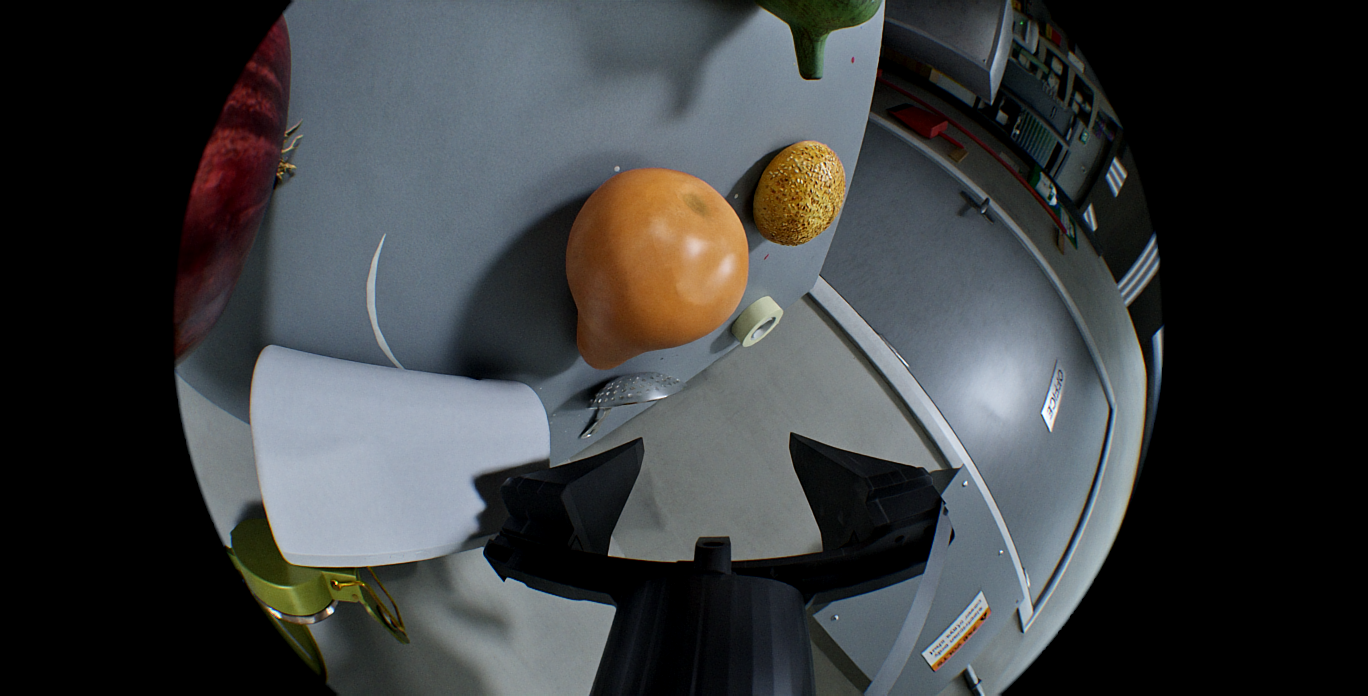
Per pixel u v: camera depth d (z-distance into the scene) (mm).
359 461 61
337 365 69
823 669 244
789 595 53
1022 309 433
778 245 235
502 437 120
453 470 95
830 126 154
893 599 233
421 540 73
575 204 113
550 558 84
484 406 119
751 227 194
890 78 1044
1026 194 572
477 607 135
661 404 533
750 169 151
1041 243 477
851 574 67
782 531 400
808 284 357
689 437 499
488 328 131
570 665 148
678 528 433
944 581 214
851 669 224
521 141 81
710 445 487
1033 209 537
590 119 88
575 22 58
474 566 169
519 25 50
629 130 100
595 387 239
